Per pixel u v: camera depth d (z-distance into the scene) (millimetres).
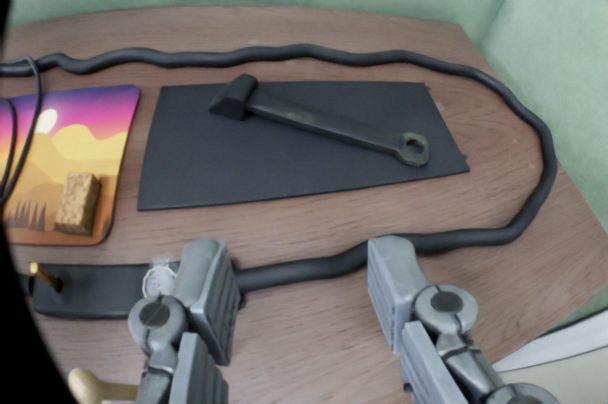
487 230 237
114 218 107
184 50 222
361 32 374
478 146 321
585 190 428
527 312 212
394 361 151
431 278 203
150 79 182
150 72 185
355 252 179
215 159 178
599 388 388
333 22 363
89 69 135
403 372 60
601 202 406
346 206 212
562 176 347
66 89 114
